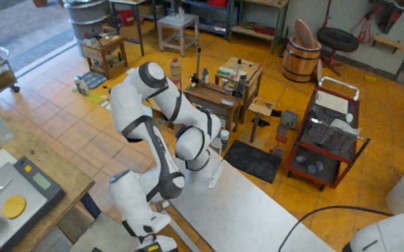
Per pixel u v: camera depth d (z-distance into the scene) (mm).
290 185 1879
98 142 2173
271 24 3645
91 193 1787
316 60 2716
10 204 670
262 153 2077
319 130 1398
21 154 925
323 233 1573
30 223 676
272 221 1090
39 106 2546
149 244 551
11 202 676
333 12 3035
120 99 755
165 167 679
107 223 883
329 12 3066
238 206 1149
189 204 1155
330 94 2010
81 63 3238
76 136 2221
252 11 3664
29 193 718
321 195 1801
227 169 1309
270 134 2284
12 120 1079
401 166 1987
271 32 3436
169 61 3243
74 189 821
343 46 2743
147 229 598
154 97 931
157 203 1477
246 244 1011
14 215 645
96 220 889
